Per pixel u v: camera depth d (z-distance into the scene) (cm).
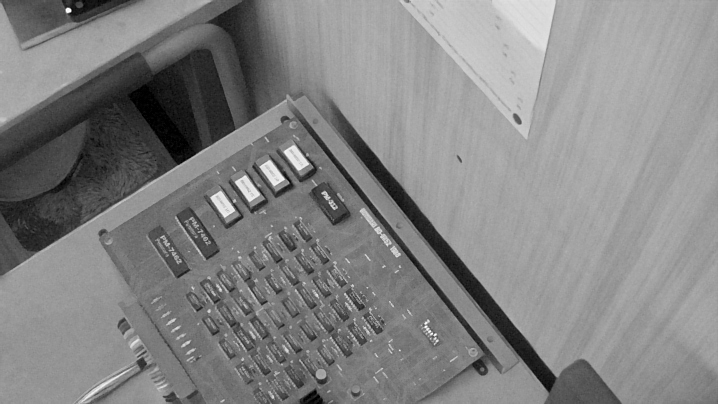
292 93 120.8
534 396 91.9
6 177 165.4
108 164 166.7
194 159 102.1
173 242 97.1
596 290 79.4
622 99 61.5
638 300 74.1
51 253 98.3
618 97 61.8
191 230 97.1
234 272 95.8
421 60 84.0
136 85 92.6
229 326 93.4
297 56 111.4
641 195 65.7
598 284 78.5
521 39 68.0
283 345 92.7
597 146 67.2
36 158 166.8
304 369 91.9
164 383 91.5
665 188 62.8
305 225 97.5
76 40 103.3
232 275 95.4
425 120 90.4
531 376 92.7
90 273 97.4
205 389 91.3
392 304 94.3
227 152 102.4
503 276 94.9
